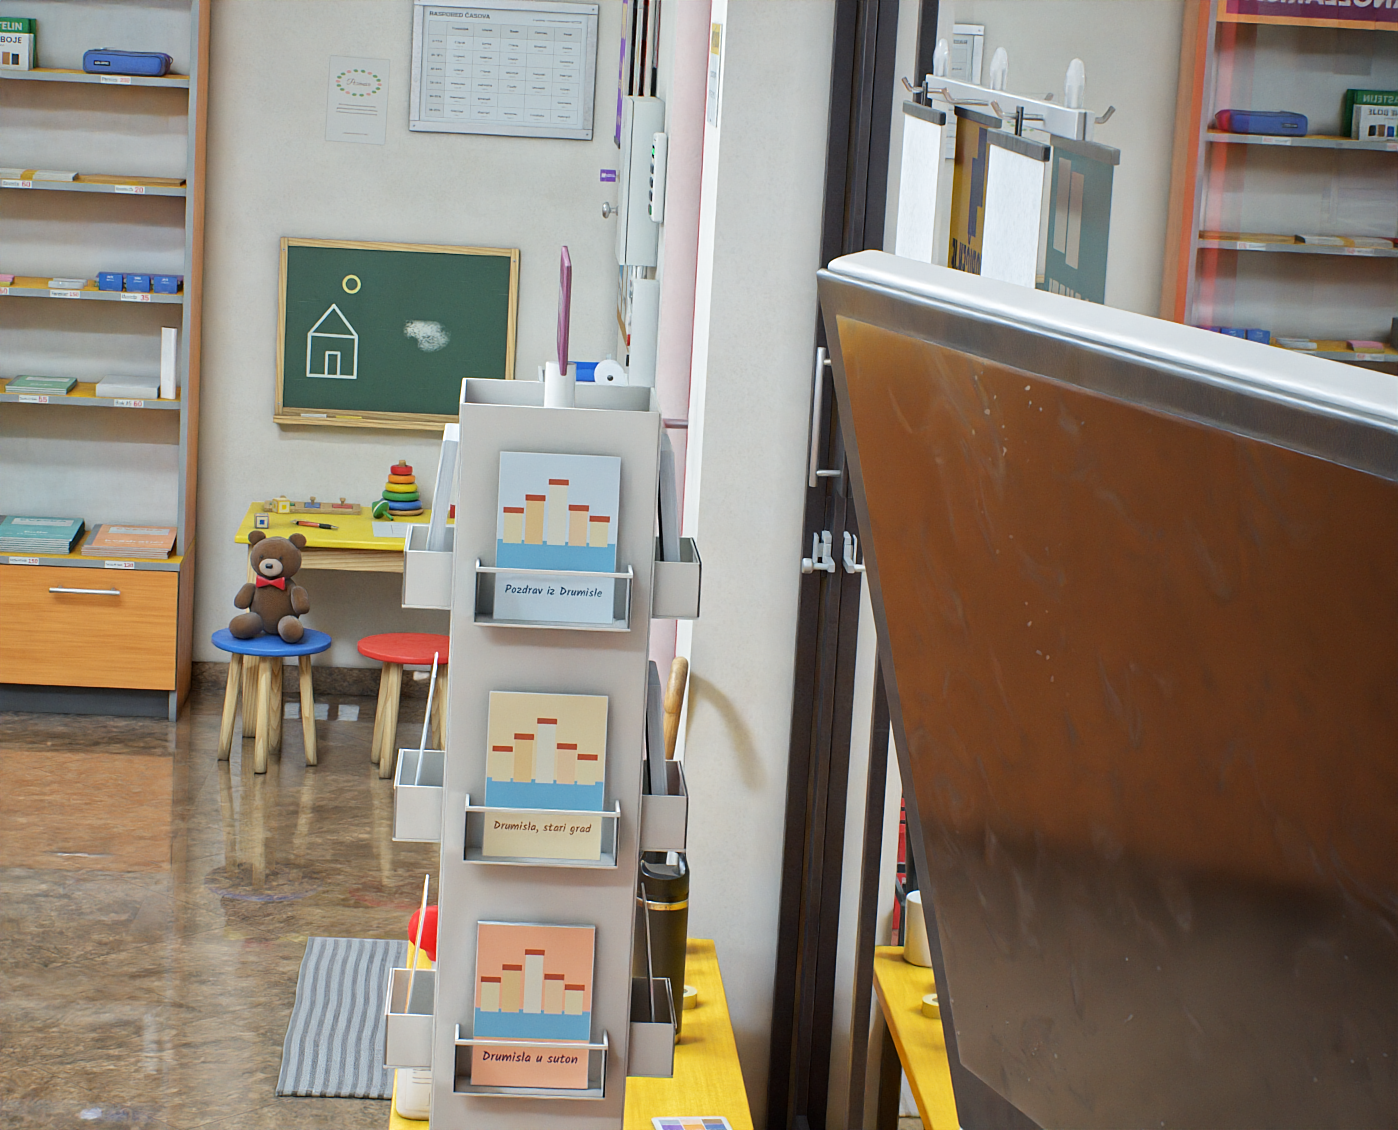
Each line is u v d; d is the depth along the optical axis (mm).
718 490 4678
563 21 7895
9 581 7677
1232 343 735
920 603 918
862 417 925
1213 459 723
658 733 2936
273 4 7860
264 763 7324
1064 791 853
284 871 6549
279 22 7868
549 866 2868
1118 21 4585
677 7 5895
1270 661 722
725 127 4585
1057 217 4631
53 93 7860
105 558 7700
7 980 5763
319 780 7294
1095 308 800
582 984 2919
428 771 3056
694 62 5904
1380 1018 715
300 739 7670
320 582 8122
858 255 932
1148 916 822
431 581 2884
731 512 4685
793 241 4619
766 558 4700
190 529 7933
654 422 2847
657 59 6568
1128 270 4650
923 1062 4146
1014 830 894
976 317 831
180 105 7880
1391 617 665
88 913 6191
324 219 7959
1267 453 699
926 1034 4130
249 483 8068
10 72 7571
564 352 2823
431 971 3091
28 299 7947
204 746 7551
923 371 872
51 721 7713
